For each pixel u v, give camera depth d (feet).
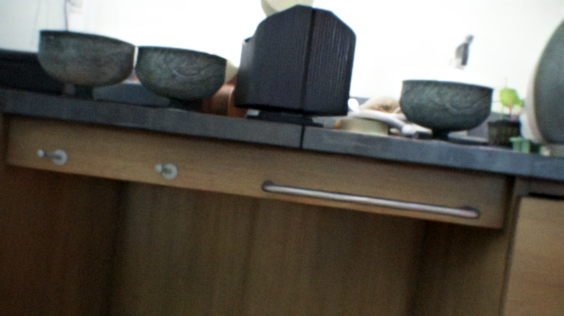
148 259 4.456
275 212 4.363
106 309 4.473
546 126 2.580
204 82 2.498
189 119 2.399
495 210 2.564
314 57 2.435
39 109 2.452
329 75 2.451
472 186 2.569
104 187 4.094
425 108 2.485
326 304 4.353
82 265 3.872
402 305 4.306
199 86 2.500
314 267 4.352
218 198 4.395
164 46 2.435
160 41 4.600
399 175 2.594
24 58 2.855
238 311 4.411
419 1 4.423
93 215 3.954
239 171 2.654
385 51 4.456
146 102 2.894
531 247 2.426
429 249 4.028
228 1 4.544
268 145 2.387
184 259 4.433
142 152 2.689
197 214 4.413
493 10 4.379
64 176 3.416
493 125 3.932
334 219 4.327
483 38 4.392
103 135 2.702
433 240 3.938
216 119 2.390
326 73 2.448
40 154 2.518
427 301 3.882
